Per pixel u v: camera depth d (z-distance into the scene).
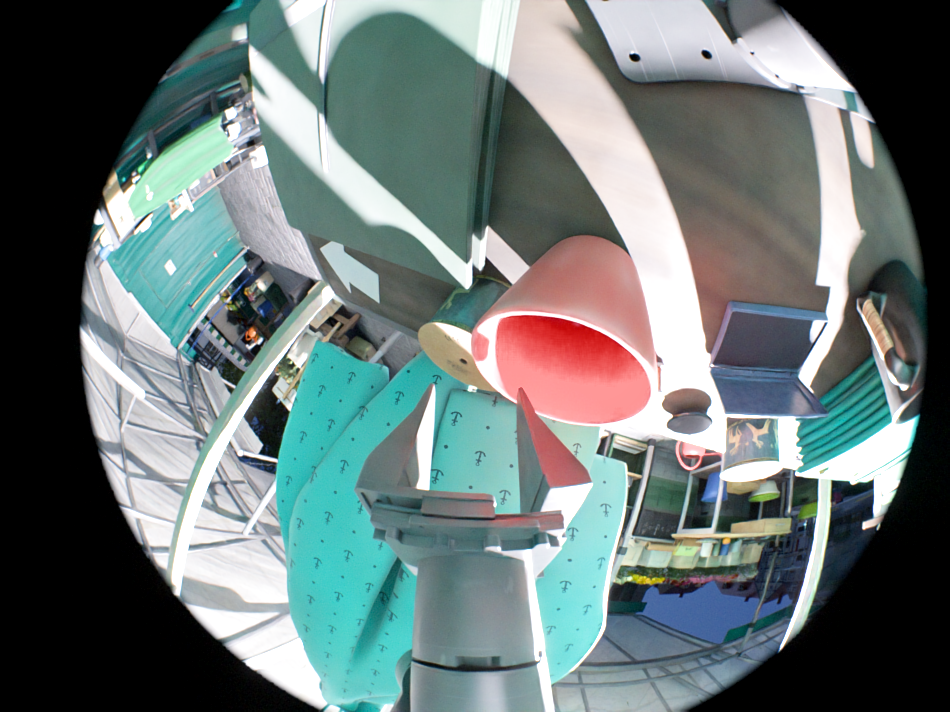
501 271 0.228
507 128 0.130
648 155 0.109
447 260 0.185
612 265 0.134
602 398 0.167
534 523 0.078
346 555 0.203
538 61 0.088
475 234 0.188
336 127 0.119
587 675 0.560
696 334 0.182
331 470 0.268
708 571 1.129
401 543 0.073
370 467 0.092
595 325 0.097
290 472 0.264
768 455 0.163
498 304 0.121
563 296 0.106
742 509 1.323
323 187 0.171
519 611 0.057
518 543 0.081
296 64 0.071
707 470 1.276
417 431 0.119
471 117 0.099
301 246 1.835
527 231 0.187
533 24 0.068
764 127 0.054
